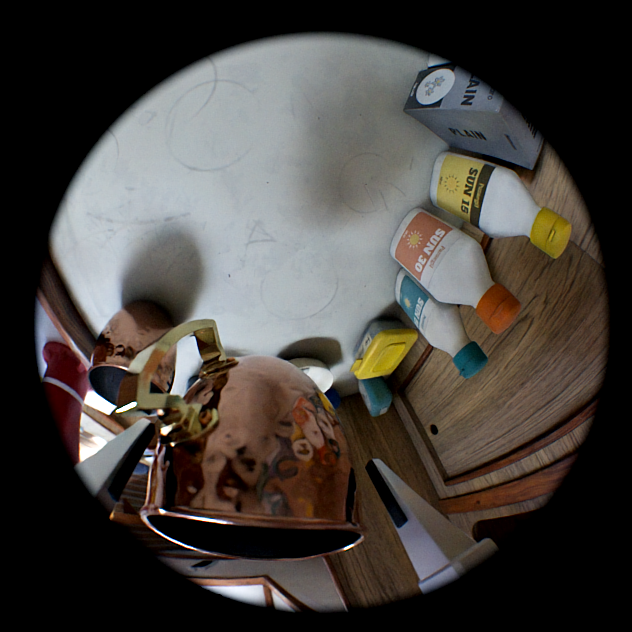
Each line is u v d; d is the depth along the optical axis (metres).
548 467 0.117
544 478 0.116
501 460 0.194
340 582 0.185
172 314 0.206
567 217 0.101
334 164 0.157
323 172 0.160
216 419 0.056
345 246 0.221
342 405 0.468
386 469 0.070
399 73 0.097
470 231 0.229
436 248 0.174
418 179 0.183
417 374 0.408
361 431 0.424
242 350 0.280
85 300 0.144
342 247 0.221
